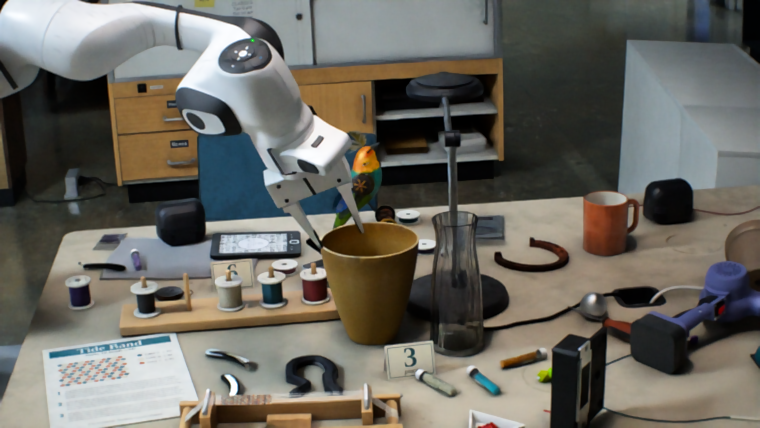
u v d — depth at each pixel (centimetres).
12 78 177.6
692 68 335.8
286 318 195.8
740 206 239.2
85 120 603.3
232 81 156.6
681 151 298.6
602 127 556.6
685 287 200.0
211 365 183.5
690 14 805.2
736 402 165.6
